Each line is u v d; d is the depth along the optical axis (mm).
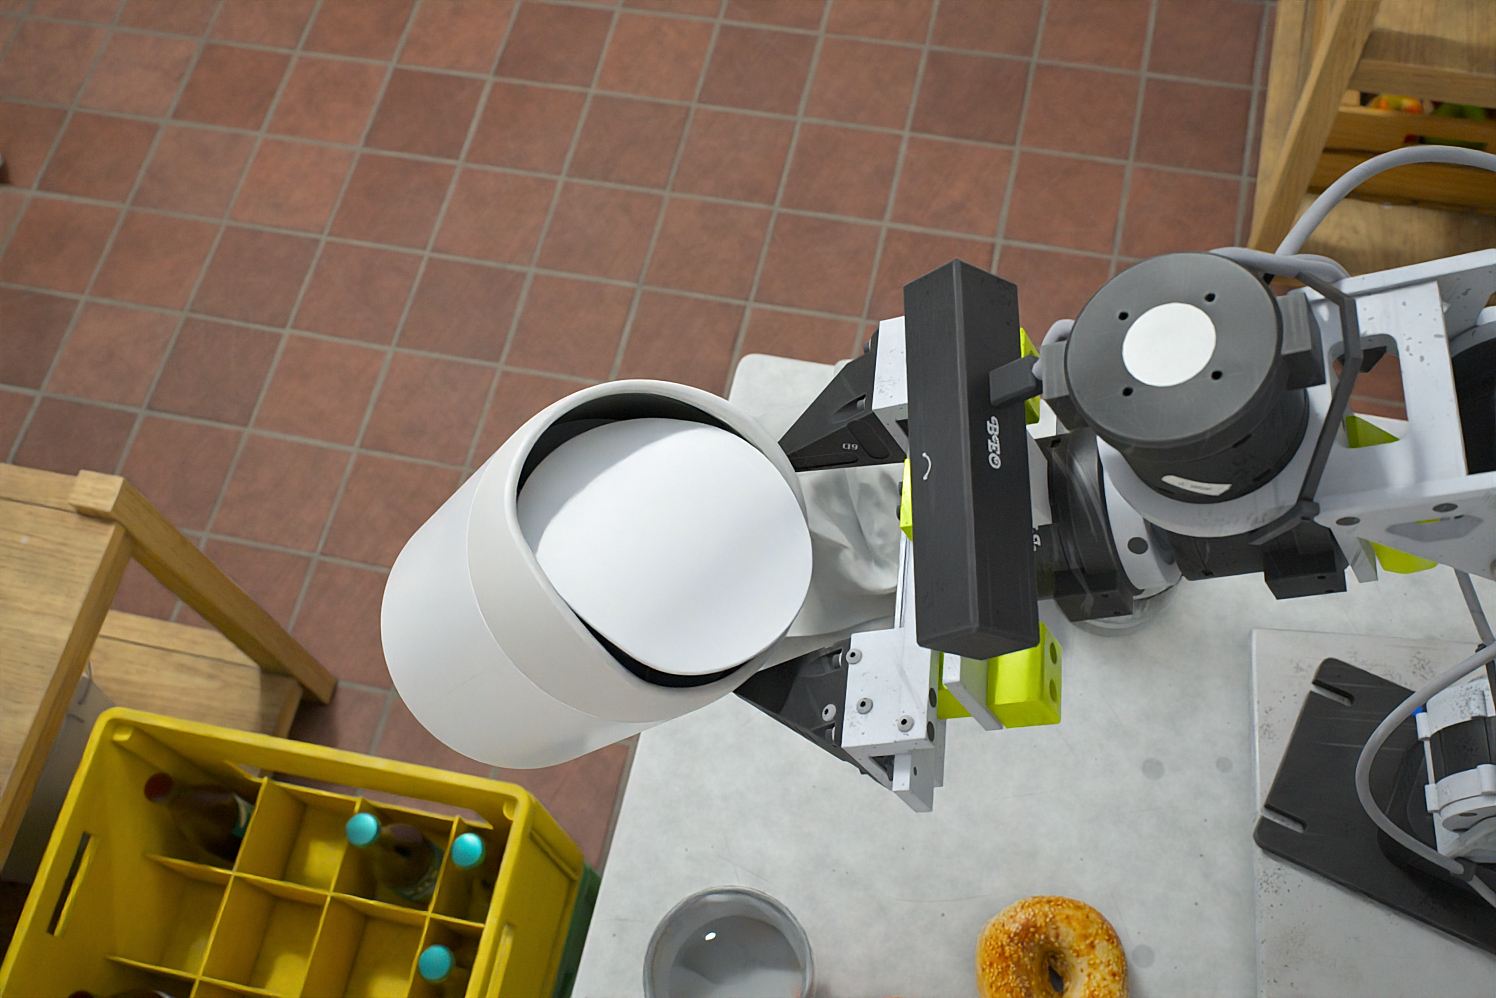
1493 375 478
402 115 2328
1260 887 932
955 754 997
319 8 2429
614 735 613
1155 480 470
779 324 2123
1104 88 2239
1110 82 2242
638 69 2326
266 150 2321
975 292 507
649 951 903
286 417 2128
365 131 2323
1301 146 1729
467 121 2313
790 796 995
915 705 520
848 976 946
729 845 985
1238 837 960
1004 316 513
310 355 2167
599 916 976
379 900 1560
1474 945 907
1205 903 946
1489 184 1882
